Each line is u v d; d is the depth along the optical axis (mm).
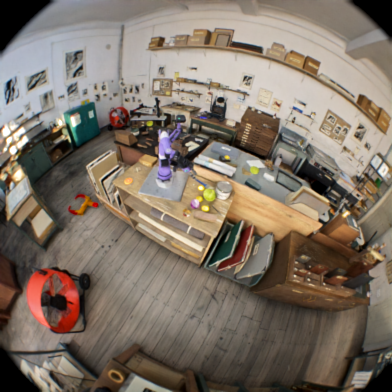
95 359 581
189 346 990
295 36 1113
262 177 1482
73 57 1373
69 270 1218
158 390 315
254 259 1343
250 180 1332
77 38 972
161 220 1293
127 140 1522
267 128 2452
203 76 2673
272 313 1286
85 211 1847
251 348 984
